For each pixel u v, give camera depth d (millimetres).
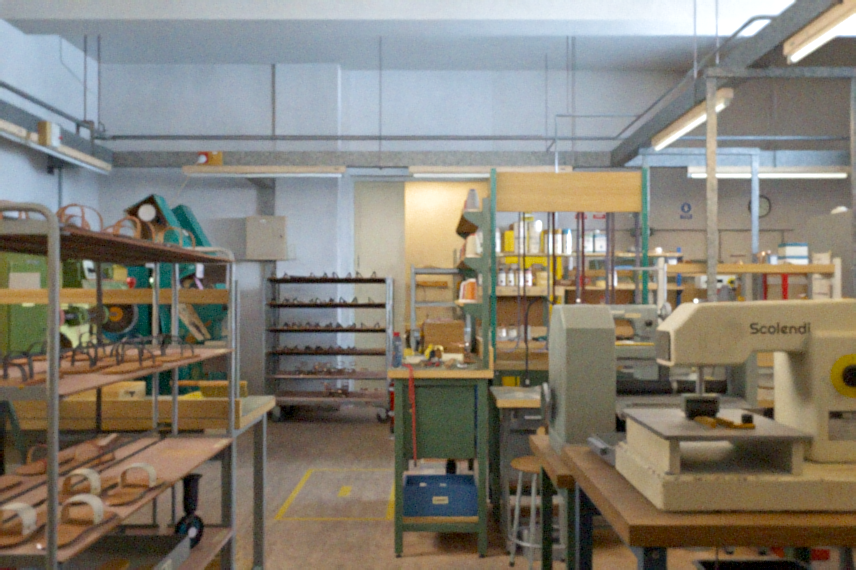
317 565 3786
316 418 8391
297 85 8916
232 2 6391
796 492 1371
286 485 5398
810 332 1507
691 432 1403
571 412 2181
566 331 2184
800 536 1301
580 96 9193
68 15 6388
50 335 1356
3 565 1368
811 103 9195
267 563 3815
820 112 9194
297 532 4318
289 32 6709
